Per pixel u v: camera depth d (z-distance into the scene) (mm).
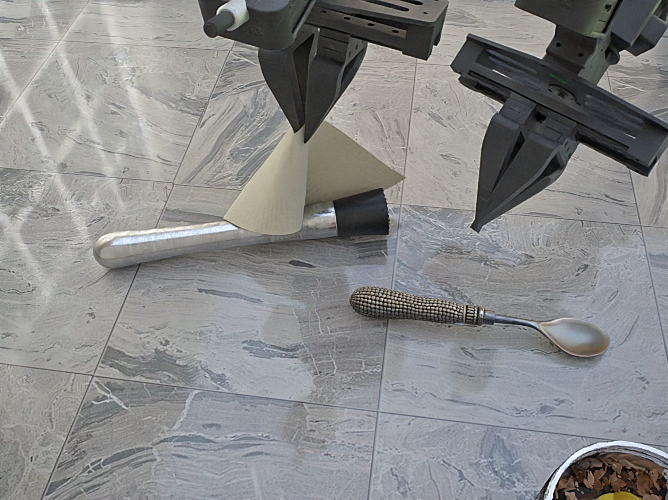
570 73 410
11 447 418
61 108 641
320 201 534
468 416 424
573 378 440
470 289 489
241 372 449
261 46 308
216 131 613
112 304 489
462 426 420
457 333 465
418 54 374
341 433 419
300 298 488
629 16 406
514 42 694
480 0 749
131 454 414
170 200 557
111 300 491
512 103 439
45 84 667
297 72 438
